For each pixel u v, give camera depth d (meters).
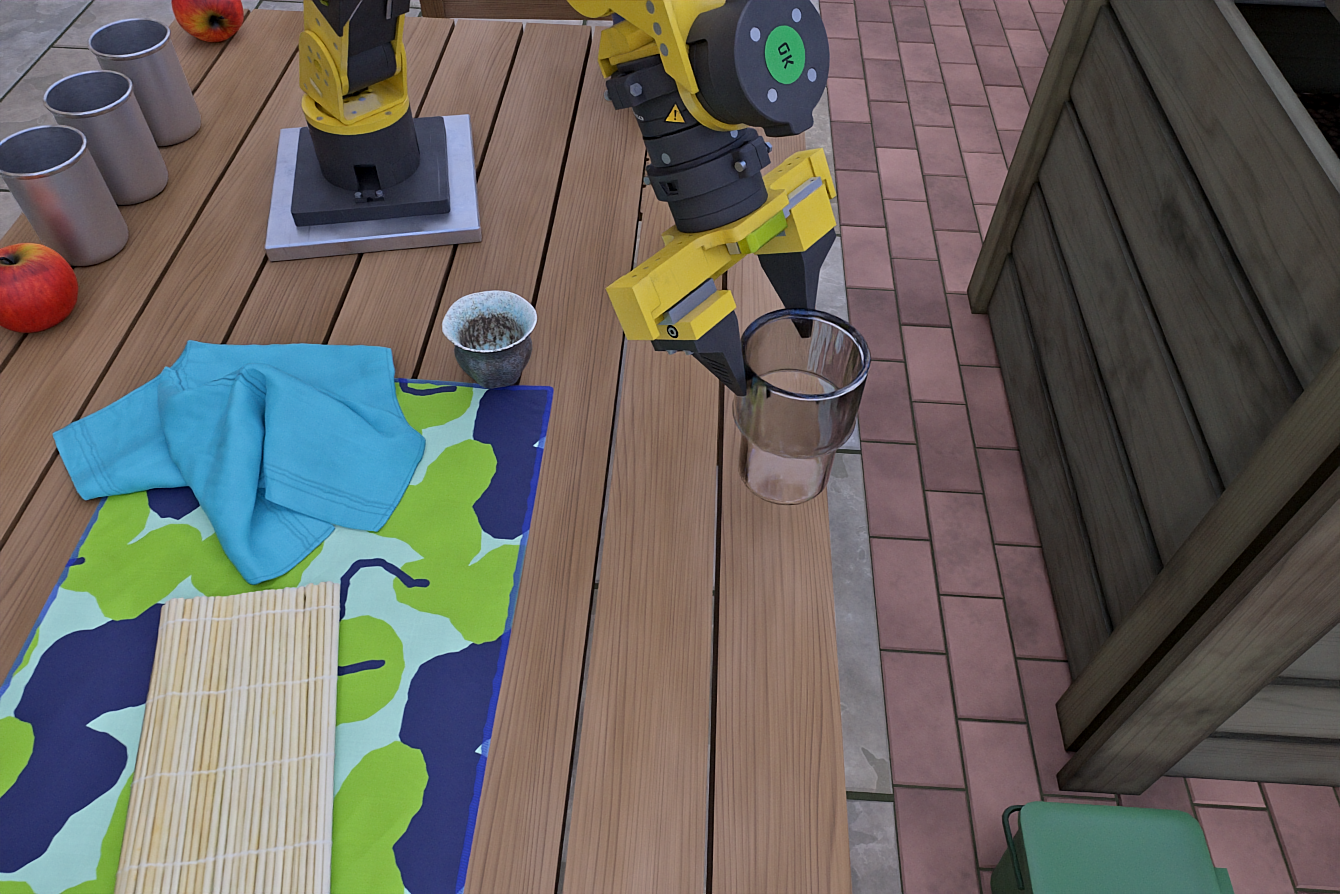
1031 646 1.455
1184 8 1.180
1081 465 1.408
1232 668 1.020
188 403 0.708
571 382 0.787
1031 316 1.652
